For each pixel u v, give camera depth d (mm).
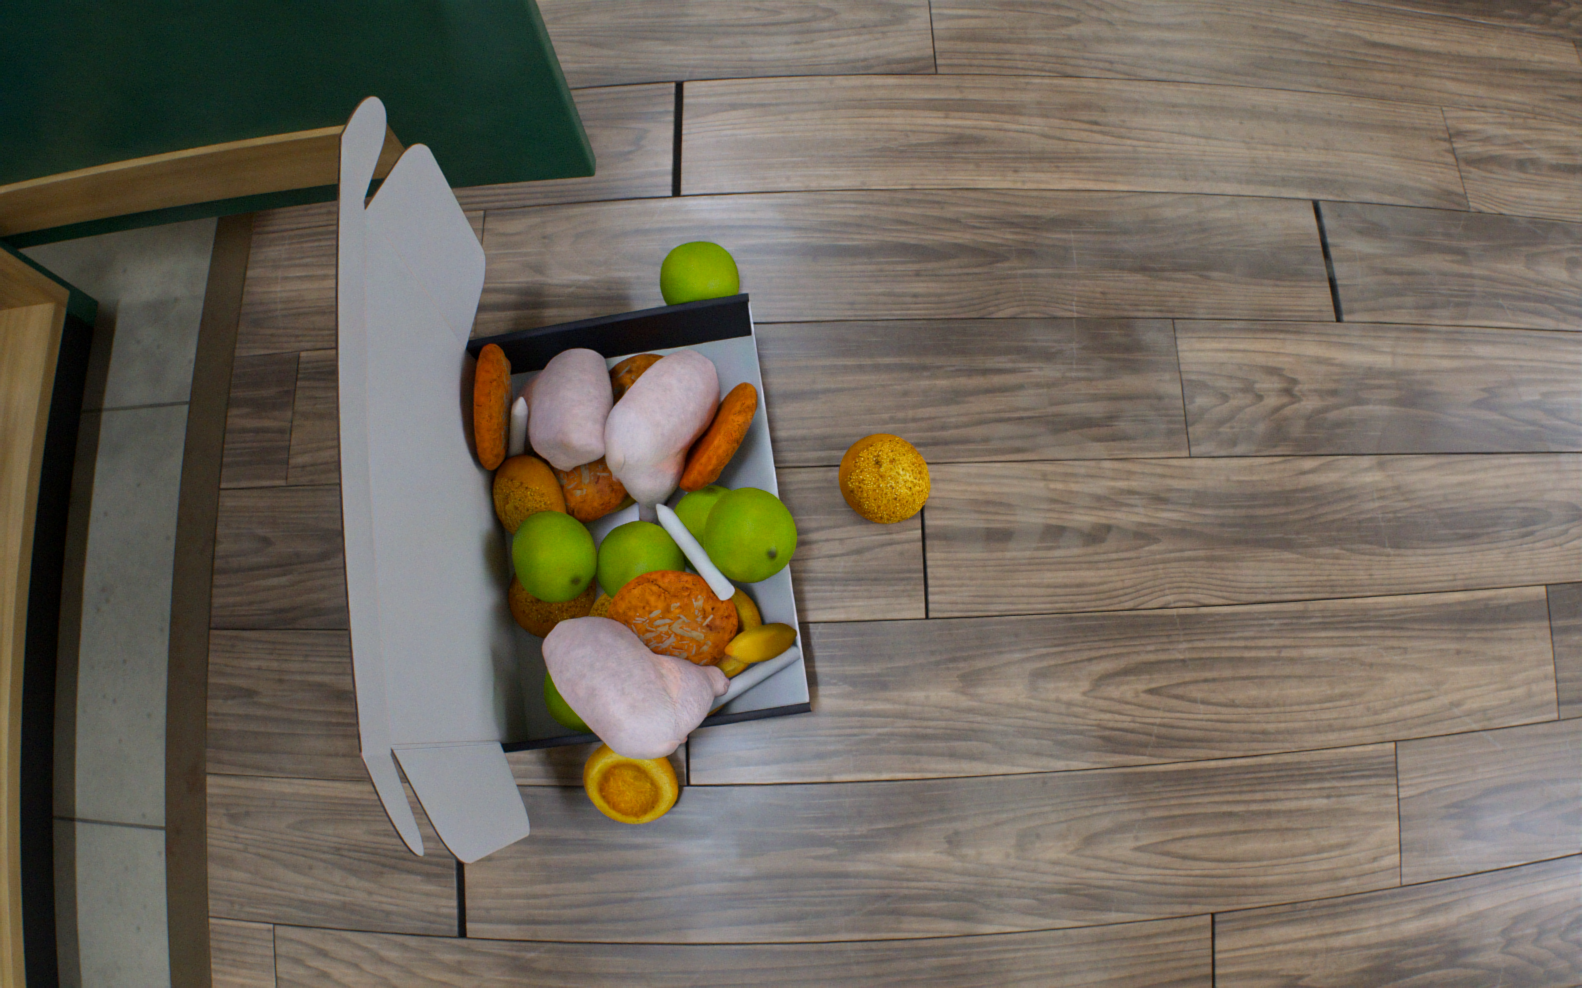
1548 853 765
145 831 782
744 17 932
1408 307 868
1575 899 755
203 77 579
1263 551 824
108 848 779
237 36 544
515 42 589
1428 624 809
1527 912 755
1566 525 825
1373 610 812
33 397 751
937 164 897
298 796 790
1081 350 860
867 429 848
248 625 819
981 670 807
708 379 777
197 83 584
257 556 831
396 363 593
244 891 773
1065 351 860
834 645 813
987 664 808
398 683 521
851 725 800
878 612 818
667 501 806
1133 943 761
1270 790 784
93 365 870
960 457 842
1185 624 812
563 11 938
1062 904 769
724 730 800
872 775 792
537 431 741
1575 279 875
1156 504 833
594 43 929
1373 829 775
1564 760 781
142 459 850
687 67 921
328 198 758
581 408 735
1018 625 814
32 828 751
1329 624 810
